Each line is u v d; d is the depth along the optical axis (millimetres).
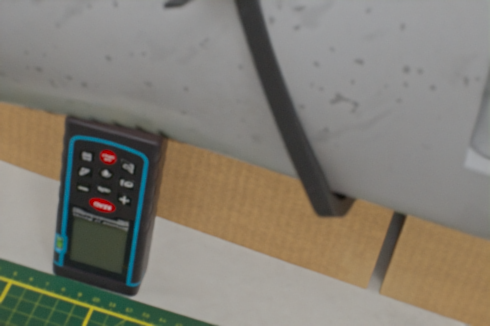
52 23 198
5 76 215
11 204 708
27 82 214
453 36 175
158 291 675
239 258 707
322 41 183
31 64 208
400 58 181
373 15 178
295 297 690
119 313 653
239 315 672
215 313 670
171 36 192
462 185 194
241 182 684
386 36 179
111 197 621
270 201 686
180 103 204
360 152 198
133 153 599
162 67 197
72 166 614
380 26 178
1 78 216
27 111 704
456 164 191
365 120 192
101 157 605
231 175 684
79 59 202
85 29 197
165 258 697
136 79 202
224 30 188
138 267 652
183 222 718
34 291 655
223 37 189
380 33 179
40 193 720
